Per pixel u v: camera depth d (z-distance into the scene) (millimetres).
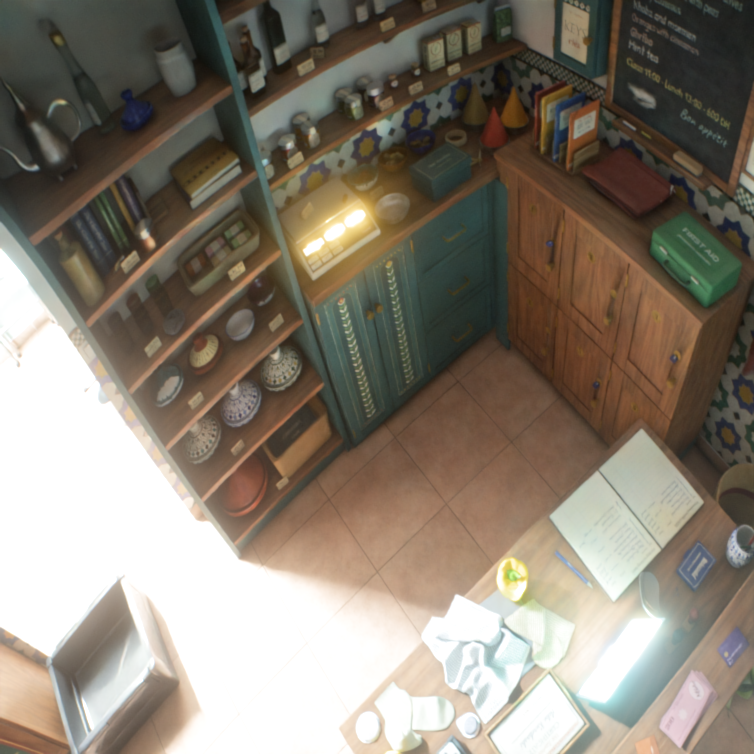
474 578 2523
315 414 2689
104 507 2718
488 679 1594
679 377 1959
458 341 2670
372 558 2565
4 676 1875
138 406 1677
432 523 2610
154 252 1383
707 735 2281
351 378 2360
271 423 2274
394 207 2031
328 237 1907
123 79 1209
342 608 2495
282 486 2578
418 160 2006
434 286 2369
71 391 3030
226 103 1331
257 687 2391
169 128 1163
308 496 2676
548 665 1606
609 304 2050
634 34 1555
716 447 2587
